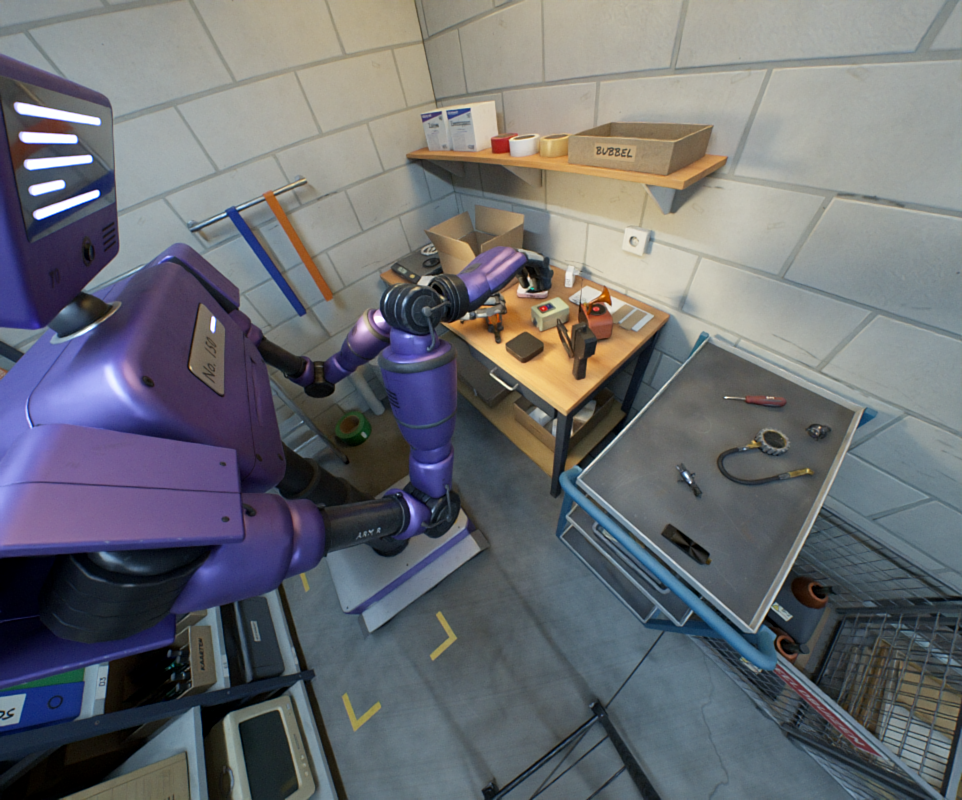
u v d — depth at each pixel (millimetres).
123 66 740
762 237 713
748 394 803
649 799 457
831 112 500
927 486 688
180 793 592
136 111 804
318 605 1387
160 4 719
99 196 352
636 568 807
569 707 1012
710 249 834
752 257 758
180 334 412
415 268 1530
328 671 1201
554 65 848
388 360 493
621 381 1523
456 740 1001
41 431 211
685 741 894
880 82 436
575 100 871
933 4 358
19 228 214
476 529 1523
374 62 1107
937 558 747
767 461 677
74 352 307
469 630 1234
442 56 1137
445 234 1337
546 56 848
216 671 866
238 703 924
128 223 927
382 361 498
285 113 1035
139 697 794
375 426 2077
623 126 788
